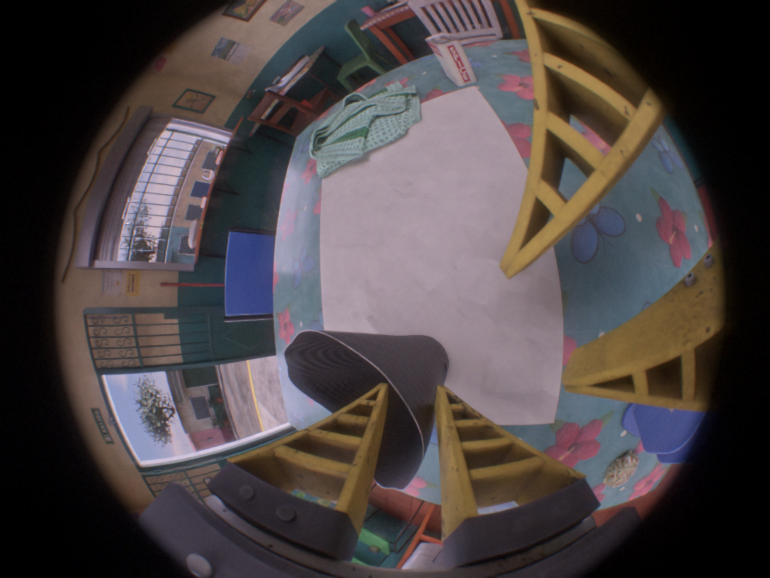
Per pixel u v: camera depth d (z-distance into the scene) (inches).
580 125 3.02
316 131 9.04
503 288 5.97
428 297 7.55
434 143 7.12
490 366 6.17
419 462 2.93
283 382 14.83
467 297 6.70
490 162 5.86
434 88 6.74
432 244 7.43
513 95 4.48
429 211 7.45
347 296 9.98
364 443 2.01
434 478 7.07
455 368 6.90
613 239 3.38
